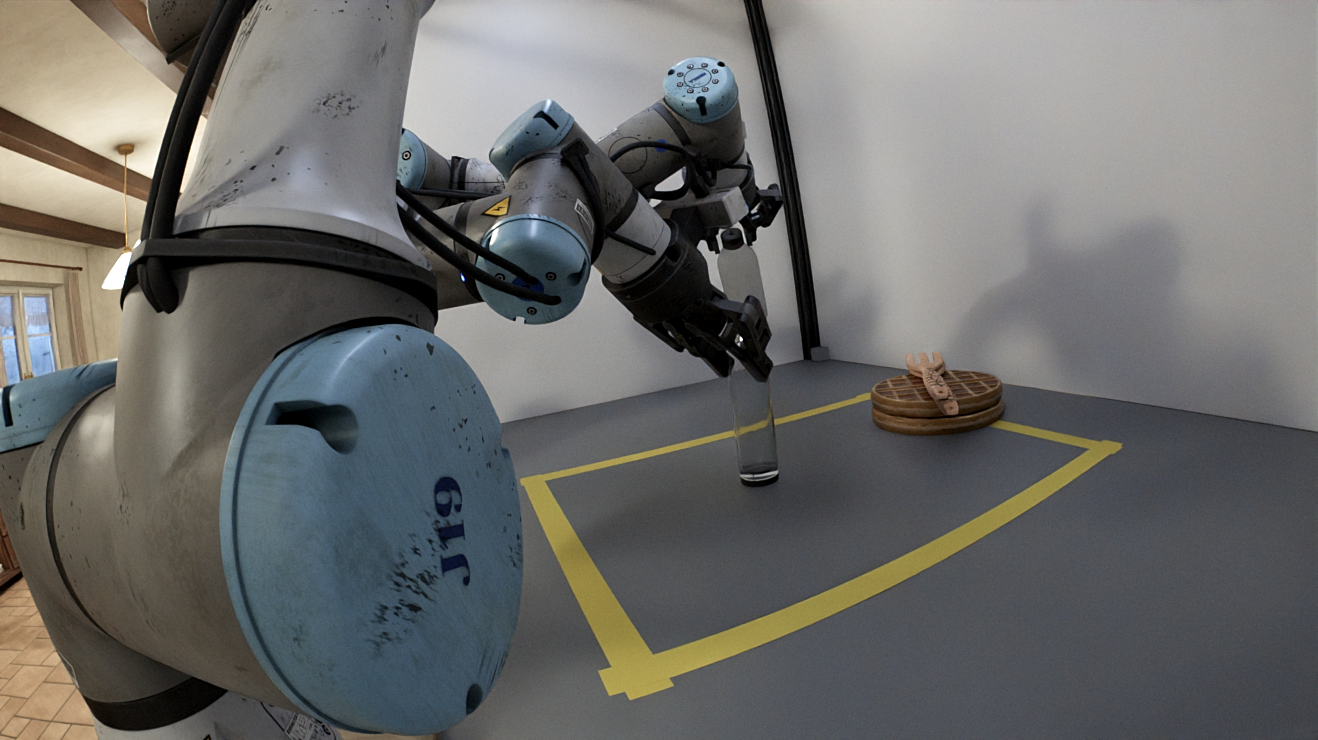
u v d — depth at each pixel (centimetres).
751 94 112.8
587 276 31.1
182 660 8.0
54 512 8.3
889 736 20.0
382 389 9.4
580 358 105.7
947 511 40.6
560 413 103.4
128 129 204.7
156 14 14.9
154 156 254.6
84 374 11.2
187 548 7.1
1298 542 17.8
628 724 24.3
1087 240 55.5
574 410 104.3
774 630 30.6
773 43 109.6
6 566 165.7
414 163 42.9
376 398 9.2
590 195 32.6
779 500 50.0
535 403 103.6
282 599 6.7
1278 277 30.9
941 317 84.3
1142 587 23.0
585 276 30.3
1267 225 31.1
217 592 6.9
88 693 9.8
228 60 11.4
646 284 41.8
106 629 8.8
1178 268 43.6
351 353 9.0
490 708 26.1
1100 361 56.7
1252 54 26.4
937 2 66.6
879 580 33.4
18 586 167.2
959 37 65.4
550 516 54.1
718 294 44.9
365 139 12.6
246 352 8.7
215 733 12.6
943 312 83.7
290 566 6.8
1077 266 57.9
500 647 12.0
